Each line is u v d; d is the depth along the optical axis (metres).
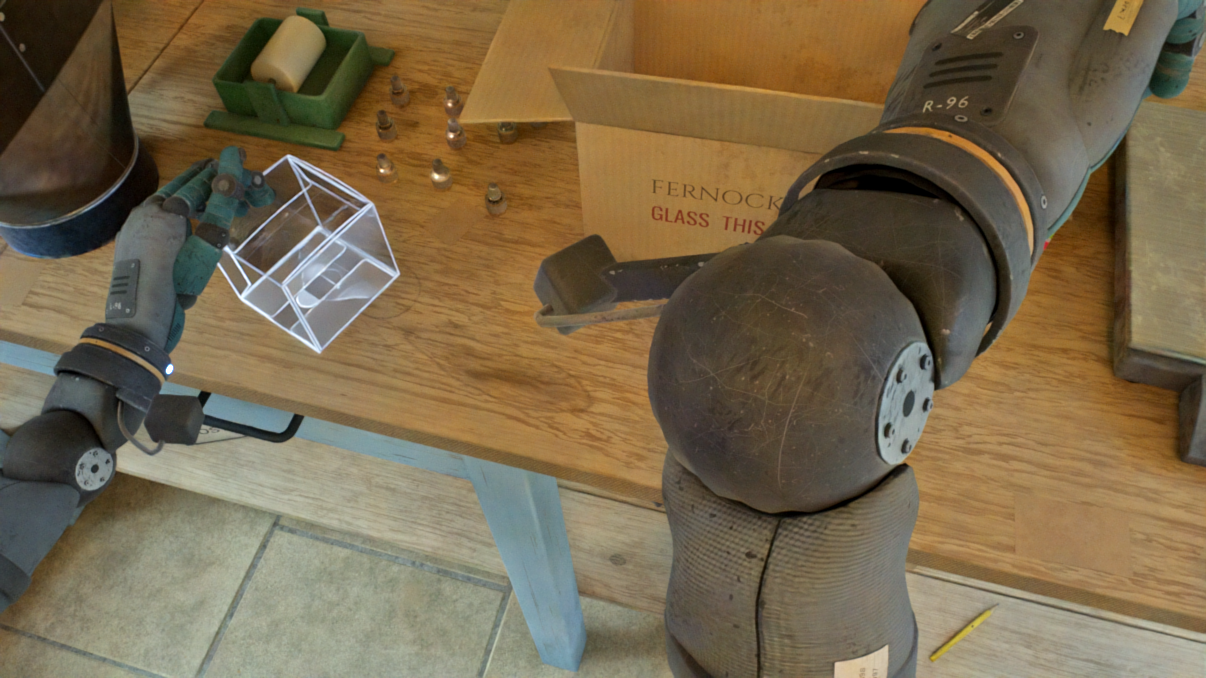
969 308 0.196
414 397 0.718
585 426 0.698
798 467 0.179
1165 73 0.303
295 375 0.733
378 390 0.723
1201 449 0.641
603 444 0.688
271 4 1.002
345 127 0.889
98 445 0.550
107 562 1.547
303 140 0.871
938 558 0.636
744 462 0.182
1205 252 0.703
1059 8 0.255
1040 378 0.704
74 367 0.553
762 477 0.183
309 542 1.555
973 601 1.215
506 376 0.724
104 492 1.620
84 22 0.755
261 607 1.495
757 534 0.198
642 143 0.648
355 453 1.374
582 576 1.256
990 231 0.206
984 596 1.218
